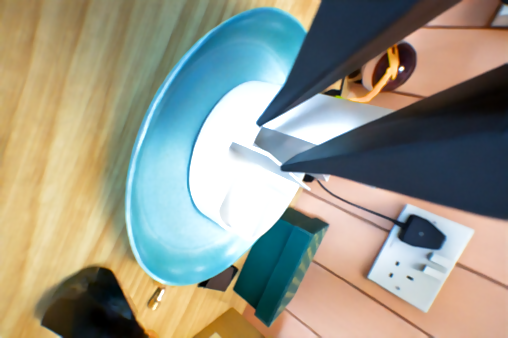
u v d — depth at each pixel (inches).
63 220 4.79
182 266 7.96
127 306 5.06
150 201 6.13
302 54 2.48
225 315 15.55
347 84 16.68
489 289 13.32
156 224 6.67
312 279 17.89
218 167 5.99
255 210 8.07
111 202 5.48
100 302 4.83
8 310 4.75
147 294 8.09
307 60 2.47
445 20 15.89
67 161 4.40
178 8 4.87
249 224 8.06
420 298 14.33
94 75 4.17
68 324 4.51
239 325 15.21
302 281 18.24
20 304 4.87
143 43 4.60
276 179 10.85
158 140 5.54
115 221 5.79
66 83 3.92
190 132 6.23
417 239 13.99
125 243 6.34
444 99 2.85
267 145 7.99
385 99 16.95
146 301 8.21
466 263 13.87
